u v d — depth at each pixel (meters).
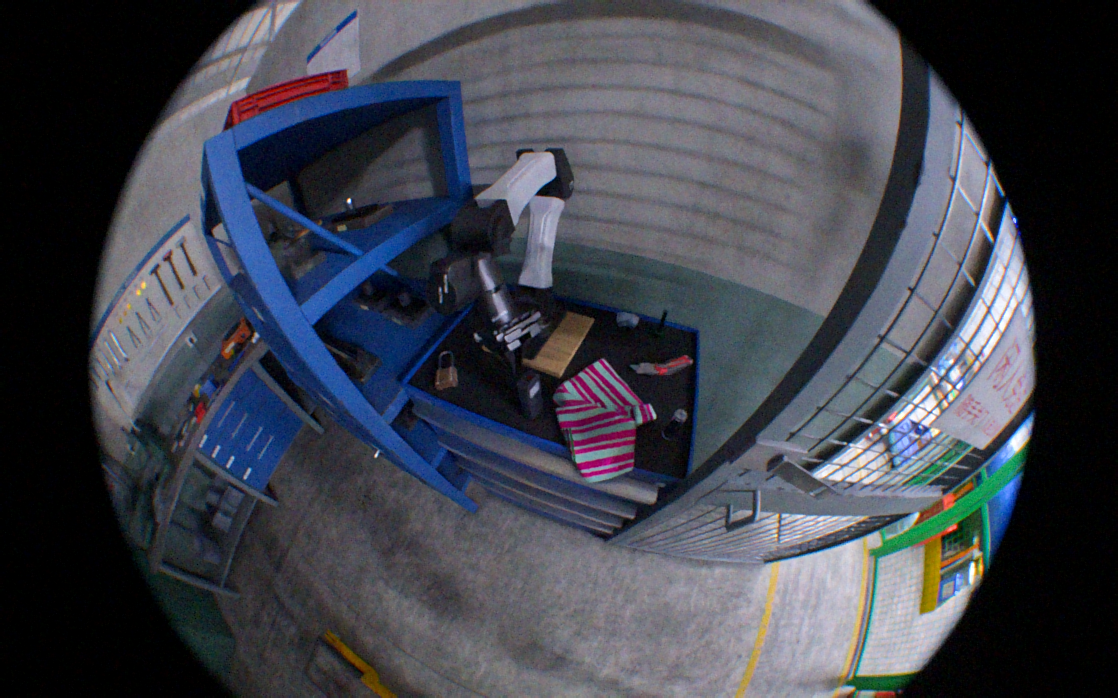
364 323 0.809
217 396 0.625
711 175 0.433
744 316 0.636
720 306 0.649
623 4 0.191
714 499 0.371
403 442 0.661
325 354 0.387
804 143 0.277
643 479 0.477
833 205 0.328
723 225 0.501
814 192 0.338
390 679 0.502
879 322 0.099
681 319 0.729
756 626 0.699
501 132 0.504
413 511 1.210
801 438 0.849
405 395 0.639
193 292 0.549
